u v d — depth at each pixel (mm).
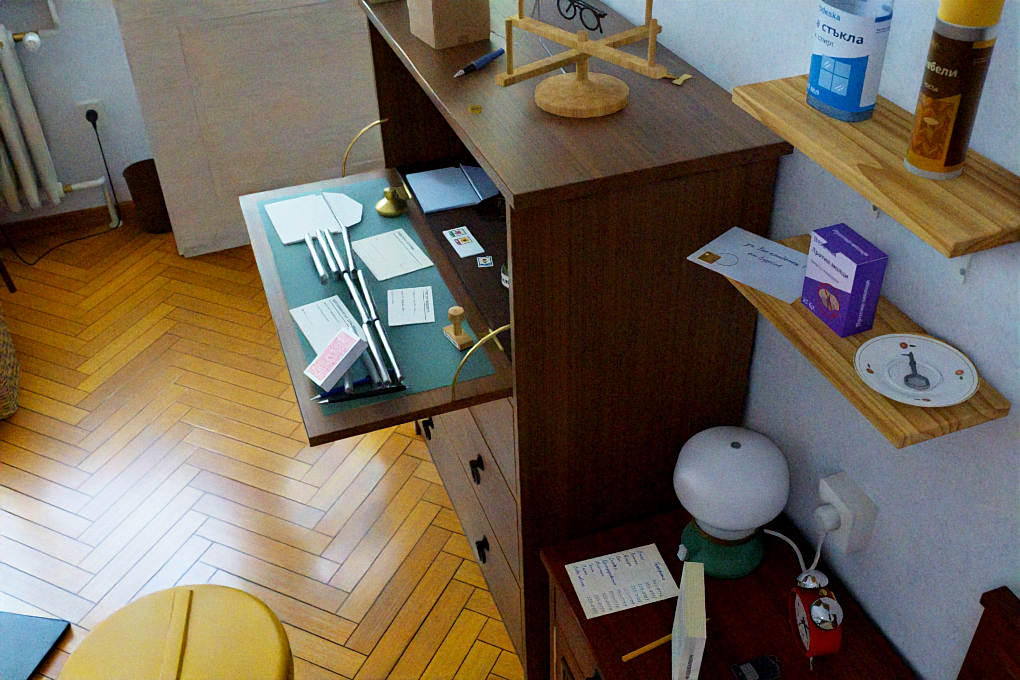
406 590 2127
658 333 1500
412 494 2358
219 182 3132
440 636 2029
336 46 3041
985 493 1170
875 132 1099
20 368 2798
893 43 1145
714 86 1494
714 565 1492
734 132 1363
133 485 2408
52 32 2994
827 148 1070
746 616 1441
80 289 3122
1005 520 1147
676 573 1509
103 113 3235
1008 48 987
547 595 1763
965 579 1241
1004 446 1122
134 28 2793
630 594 1478
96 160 3351
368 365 1479
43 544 2259
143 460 2478
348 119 3186
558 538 1686
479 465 1817
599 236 1359
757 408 1659
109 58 3185
